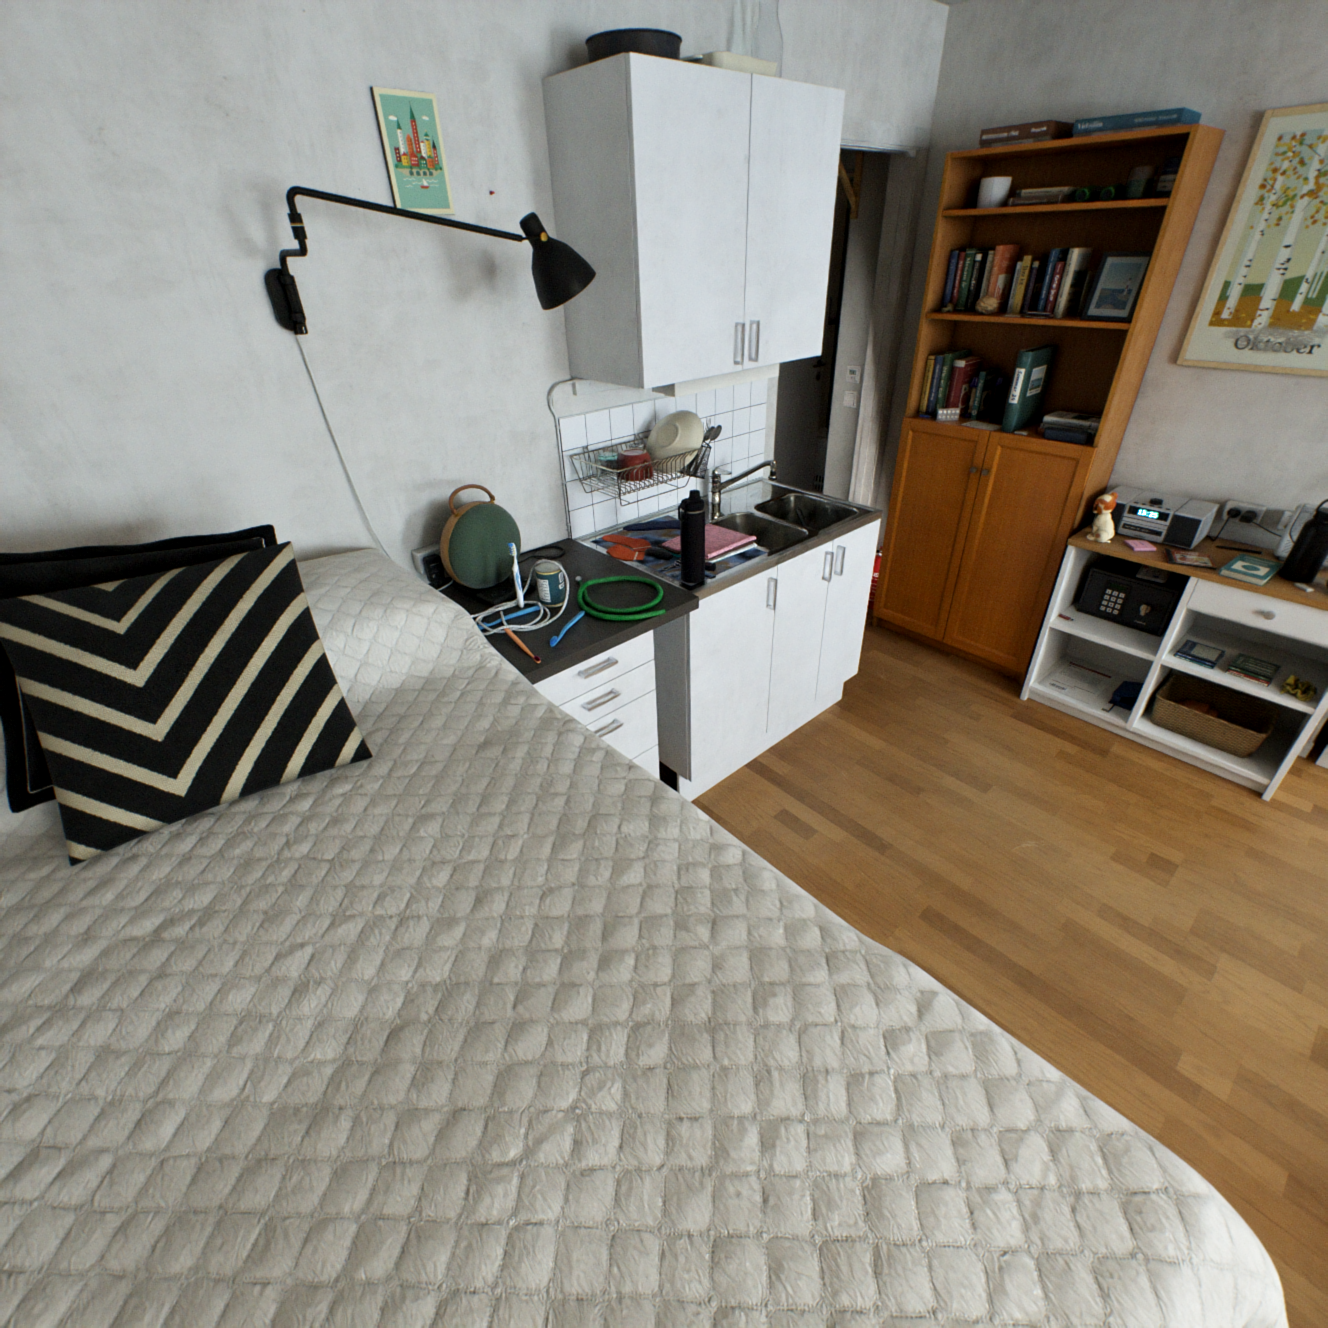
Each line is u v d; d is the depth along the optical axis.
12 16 1.105
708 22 1.917
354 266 1.564
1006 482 2.743
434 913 0.888
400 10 1.440
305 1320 0.551
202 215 1.354
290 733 1.082
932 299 2.738
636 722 1.930
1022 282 2.563
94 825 0.960
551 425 2.075
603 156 1.622
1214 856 2.191
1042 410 2.797
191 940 0.861
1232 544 2.463
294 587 1.162
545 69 1.677
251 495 1.601
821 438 4.989
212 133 1.318
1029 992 1.816
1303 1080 1.612
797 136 1.849
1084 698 2.808
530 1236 0.591
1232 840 2.246
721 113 1.663
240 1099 0.705
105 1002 0.793
